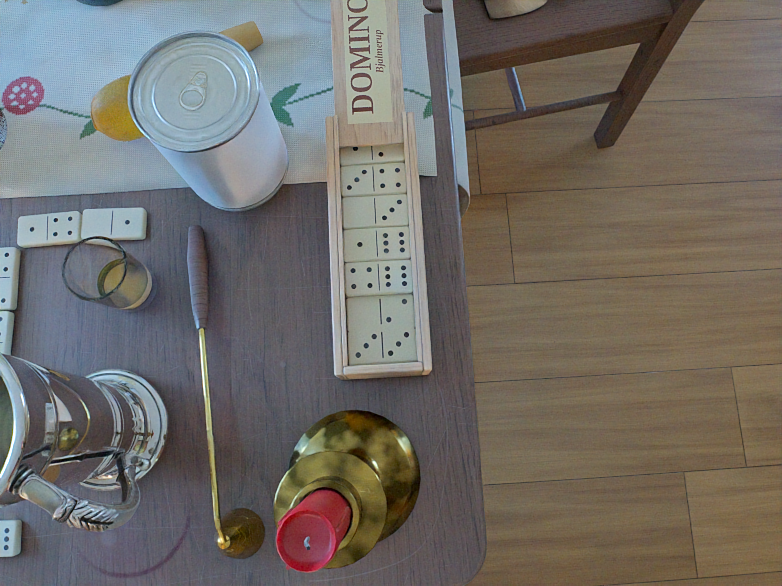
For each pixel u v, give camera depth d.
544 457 1.166
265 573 0.418
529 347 1.209
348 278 0.428
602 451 1.168
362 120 0.438
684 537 1.134
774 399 1.185
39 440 0.279
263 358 0.448
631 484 1.155
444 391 0.442
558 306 1.226
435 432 0.436
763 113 1.309
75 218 0.462
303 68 0.494
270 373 0.445
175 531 0.423
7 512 0.426
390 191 0.441
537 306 1.226
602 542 1.134
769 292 1.229
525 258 1.246
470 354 0.448
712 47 1.343
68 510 0.265
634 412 1.182
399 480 0.414
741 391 1.188
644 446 1.169
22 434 0.258
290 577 0.417
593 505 1.147
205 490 0.429
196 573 0.418
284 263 0.462
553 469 1.161
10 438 0.369
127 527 0.424
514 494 1.153
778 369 1.197
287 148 0.480
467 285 1.236
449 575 0.417
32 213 0.472
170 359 0.448
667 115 1.309
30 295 0.458
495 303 1.228
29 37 0.503
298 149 0.480
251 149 0.393
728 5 1.365
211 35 0.379
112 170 0.478
